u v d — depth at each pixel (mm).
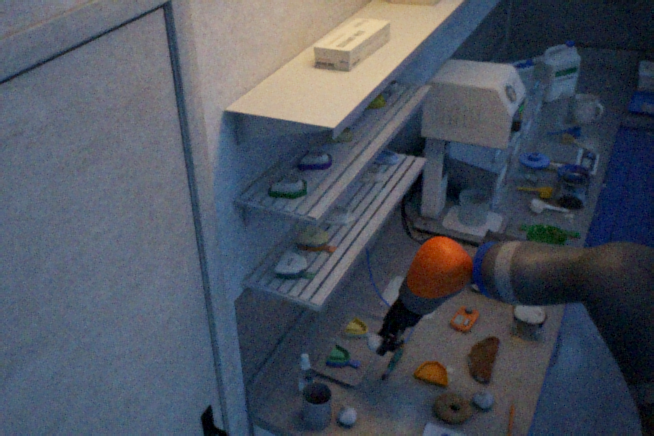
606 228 3210
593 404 2674
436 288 1478
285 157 1576
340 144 1599
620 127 2953
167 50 1147
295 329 1870
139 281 1223
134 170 1140
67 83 965
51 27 896
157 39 1117
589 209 2356
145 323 1269
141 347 1275
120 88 1065
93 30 967
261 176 1542
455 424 1646
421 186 2565
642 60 3291
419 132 2585
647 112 2886
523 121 2673
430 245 1480
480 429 1624
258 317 1685
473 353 1819
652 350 1082
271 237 1659
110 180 1092
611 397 2692
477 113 2033
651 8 3182
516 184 2555
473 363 1788
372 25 1527
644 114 2902
